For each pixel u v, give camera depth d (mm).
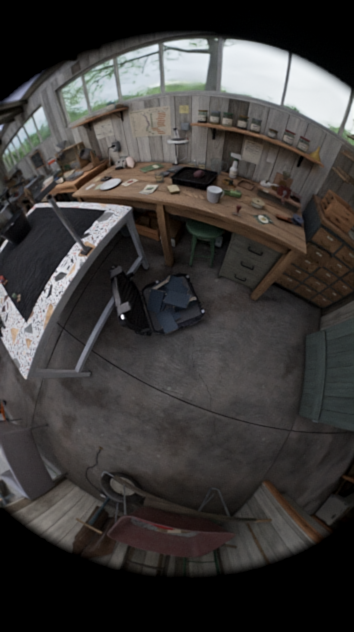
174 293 1174
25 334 573
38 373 587
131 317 925
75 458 819
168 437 999
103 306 1411
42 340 588
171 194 842
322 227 672
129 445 954
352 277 776
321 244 774
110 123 701
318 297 1212
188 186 874
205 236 1103
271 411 1051
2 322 574
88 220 853
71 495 447
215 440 983
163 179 934
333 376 763
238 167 923
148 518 287
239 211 781
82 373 1042
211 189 777
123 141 920
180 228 1587
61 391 1094
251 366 1210
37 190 1337
